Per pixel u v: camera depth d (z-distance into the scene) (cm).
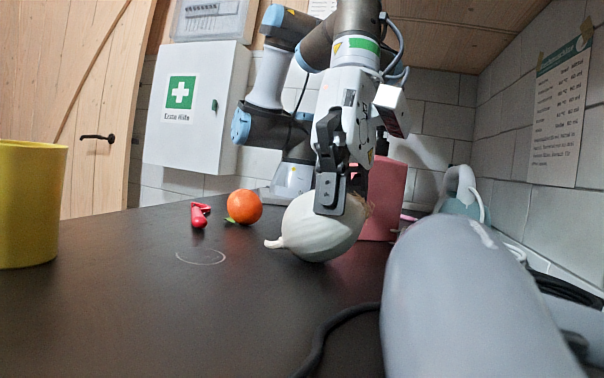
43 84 110.9
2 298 15.6
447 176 71.4
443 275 12.2
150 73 114.2
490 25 52.4
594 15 30.7
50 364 11.7
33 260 20.0
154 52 114.6
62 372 11.4
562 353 7.7
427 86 88.7
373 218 46.7
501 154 60.3
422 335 10.1
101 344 13.8
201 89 93.8
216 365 14.6
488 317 9.1
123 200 106.7
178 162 96.7
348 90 31.9
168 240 33.9
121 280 21.7
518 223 47.1
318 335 18.2
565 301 14.5
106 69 104.9
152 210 46.6
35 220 19.7
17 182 18.3
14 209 18.4
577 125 32.3
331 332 19.9
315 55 45.0
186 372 13.5
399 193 47.4
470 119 85.8
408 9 54.2
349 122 30.8
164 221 41.6
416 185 90.6
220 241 37.1
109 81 104.6
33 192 19.2
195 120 94.6
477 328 8.8
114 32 104.0
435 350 9.0
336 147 29.5
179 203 55.5
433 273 12.7
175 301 20.7
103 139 100.7
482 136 76.0
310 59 46.3
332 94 32.5
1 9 113.1
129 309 18.0
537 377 6.7
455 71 84.5
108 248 27.5
